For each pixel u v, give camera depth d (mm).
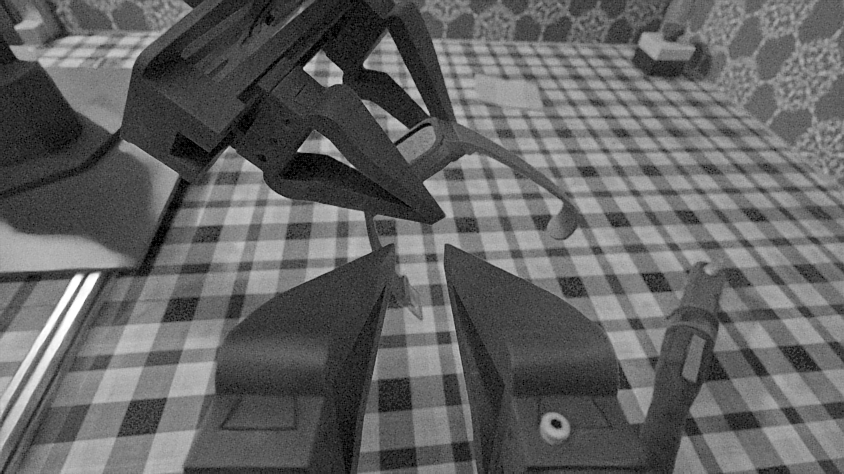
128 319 337
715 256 436
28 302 342
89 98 500
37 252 346
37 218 372
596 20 797
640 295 392
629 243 441
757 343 364
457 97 640
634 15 799
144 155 445
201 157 132
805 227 480
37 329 326
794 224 482
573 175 519
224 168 480
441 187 484
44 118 412
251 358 70
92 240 359
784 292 408
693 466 289
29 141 404
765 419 316
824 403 329
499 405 102
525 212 464
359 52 199
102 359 313
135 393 297
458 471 276
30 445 269
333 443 79
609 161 546
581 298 385
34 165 408
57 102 424
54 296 347
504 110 622
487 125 588
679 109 664
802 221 487
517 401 70
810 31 568
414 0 733
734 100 691
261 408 68
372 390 311
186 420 287
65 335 303
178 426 284
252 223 422
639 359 345
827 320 387
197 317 343
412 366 326
